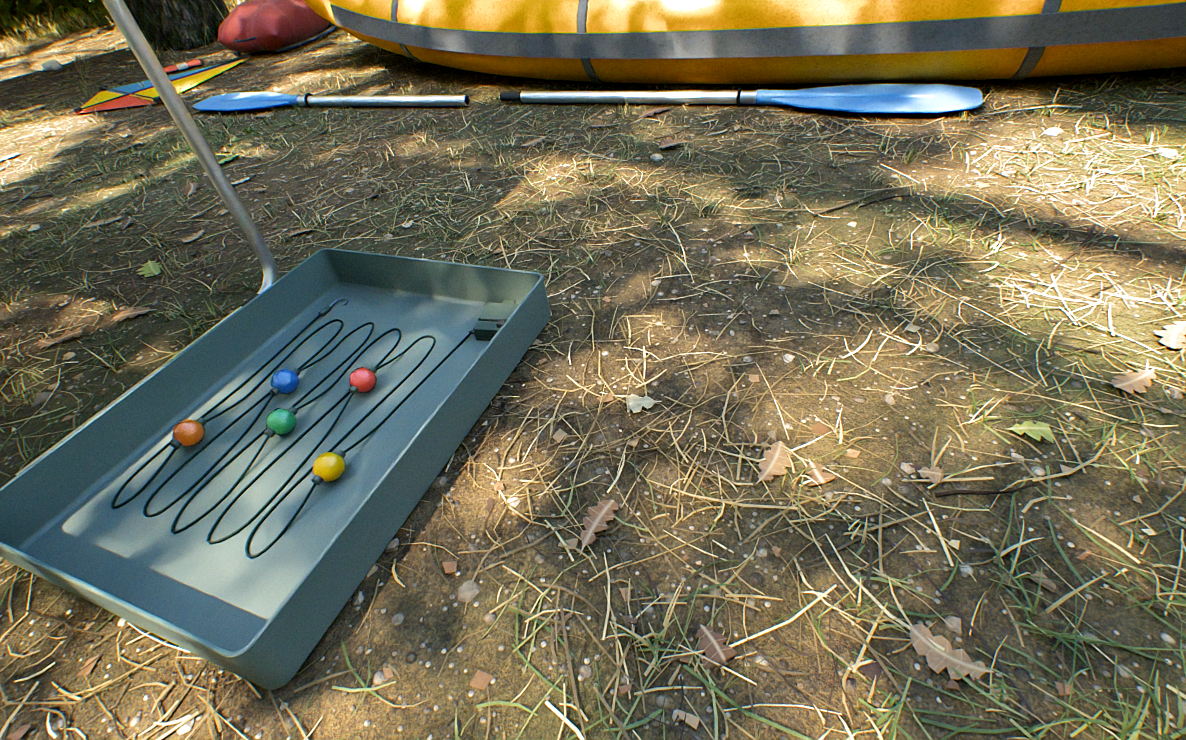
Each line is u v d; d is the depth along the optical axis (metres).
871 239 0.892
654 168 1.183
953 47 1.191
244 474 0.670
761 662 0.462
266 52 2.642
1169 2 1.060
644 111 1.417
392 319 0.876
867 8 1.208
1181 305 0.701
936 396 0.643
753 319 0.775
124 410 0.706
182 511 0.643
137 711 0.494
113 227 1.310
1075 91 1.202
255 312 0.844
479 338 0.807
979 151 1.061
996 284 0.767
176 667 0.519
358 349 0.827
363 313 0.899
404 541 0.586
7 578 0.616
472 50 1.639
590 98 1.504
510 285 0.830
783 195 1.030
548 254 0.971
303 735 0.461
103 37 3.695
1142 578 0.474
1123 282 0.745
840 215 0.956
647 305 0.837
